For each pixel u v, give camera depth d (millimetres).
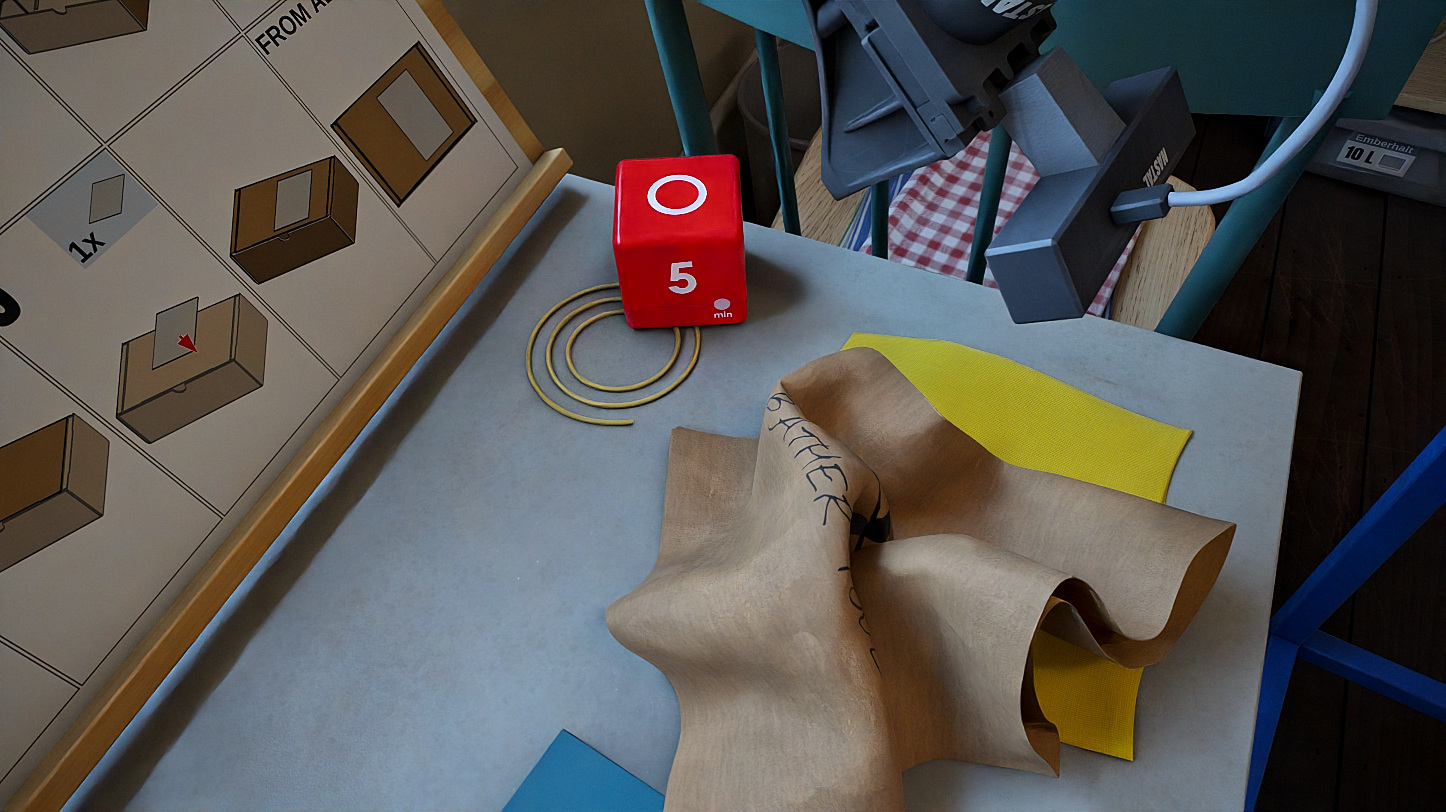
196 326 414
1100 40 461
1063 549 402
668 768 380
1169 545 368
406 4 496
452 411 487
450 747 388
